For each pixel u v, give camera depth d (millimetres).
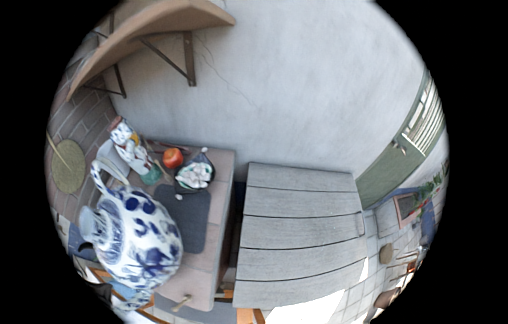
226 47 225
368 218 1067
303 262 302
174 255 166
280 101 332
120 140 221
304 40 186
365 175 553
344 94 268
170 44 202
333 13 97
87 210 72
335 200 446
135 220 134
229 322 324
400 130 265
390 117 252
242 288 250
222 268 466
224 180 420
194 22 107
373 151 403
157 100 344
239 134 445
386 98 211
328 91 276
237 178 679
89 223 71
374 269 569
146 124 430
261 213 415
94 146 263
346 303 394
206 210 347
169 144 474
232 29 187
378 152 399
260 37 200
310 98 307
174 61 245
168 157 386
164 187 377
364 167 498
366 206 1059
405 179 539
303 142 438
